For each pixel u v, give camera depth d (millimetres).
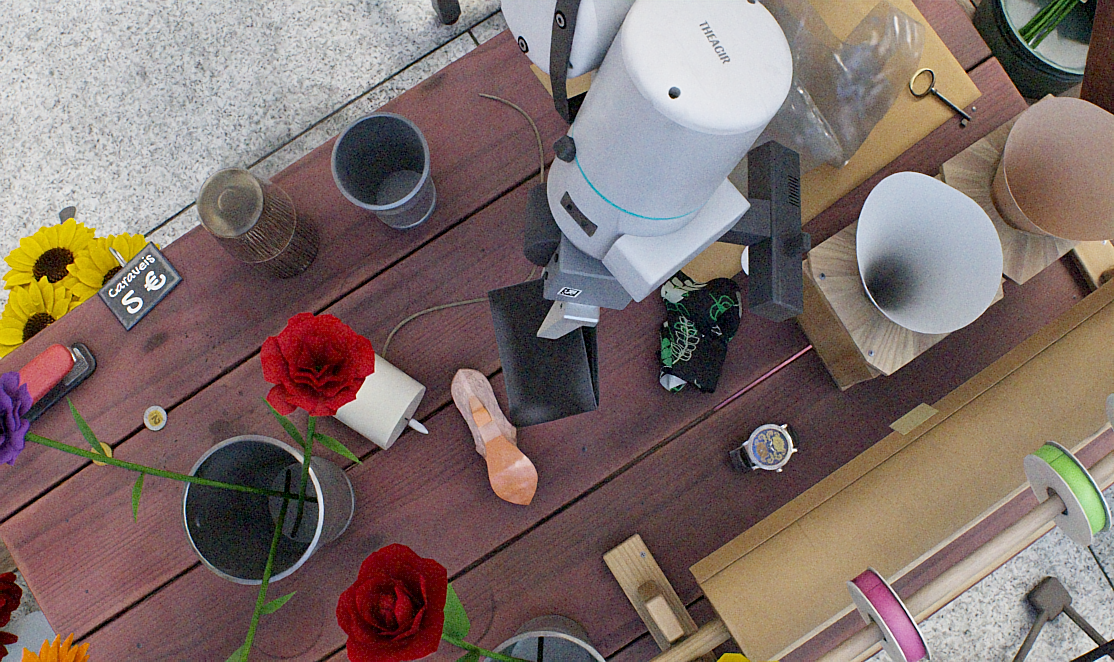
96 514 1253
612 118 695
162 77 2040
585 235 799
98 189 2021
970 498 1075
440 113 1293
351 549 1249
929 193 1042
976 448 1075
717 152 681
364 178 1222
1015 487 1097
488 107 1294
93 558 1248
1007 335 1269
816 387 1264
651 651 1238
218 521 1079
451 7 1972
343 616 815
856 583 910
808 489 1136
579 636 1062
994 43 1717
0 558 1663
